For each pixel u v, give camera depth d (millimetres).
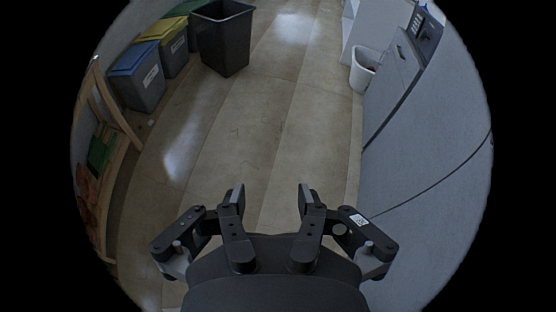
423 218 429
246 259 78
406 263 414
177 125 1162
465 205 254
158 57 1007
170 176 1017
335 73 1493
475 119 254
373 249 95
